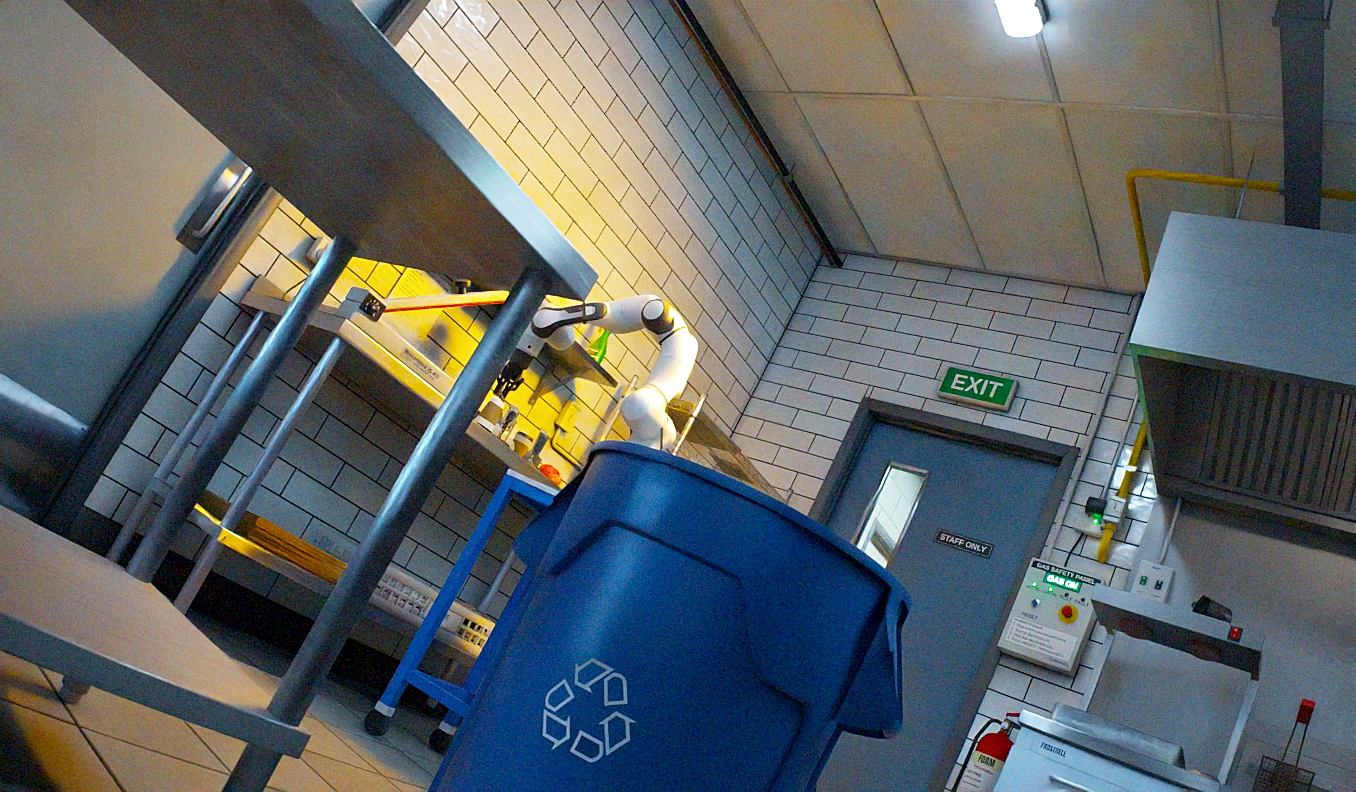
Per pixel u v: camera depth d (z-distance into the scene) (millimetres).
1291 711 2975
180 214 2602
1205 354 2660
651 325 2925
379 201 1298
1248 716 3040
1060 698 3408
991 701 3530
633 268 4011
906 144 3988
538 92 3437
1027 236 4131
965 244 4429
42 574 1017
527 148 3451
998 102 3473
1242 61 2731
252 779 1037
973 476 4130
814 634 1389
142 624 1101
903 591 1498
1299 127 2668
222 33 1032
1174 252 2874
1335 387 2445
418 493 1152
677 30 3919
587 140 3671
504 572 3645
